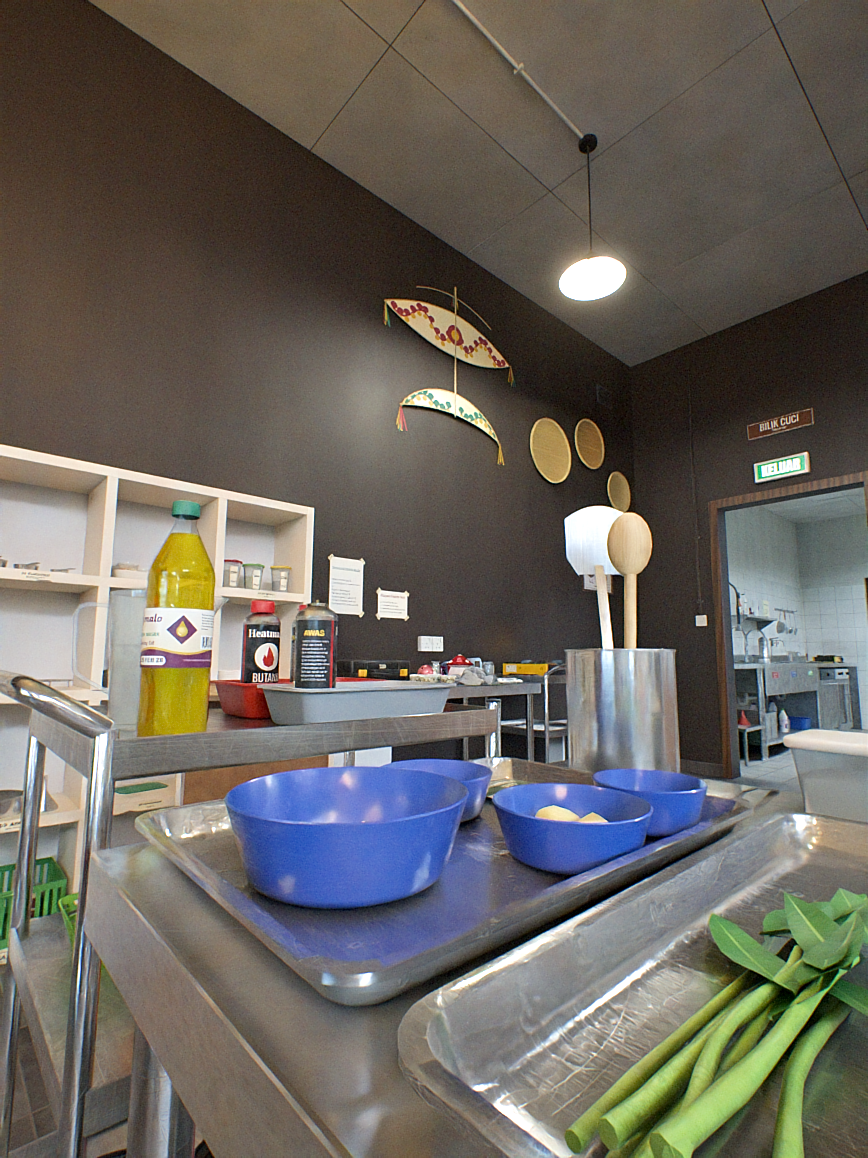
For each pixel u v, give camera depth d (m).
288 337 2.957
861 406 4.048
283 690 0.803
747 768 4.898
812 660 8.260
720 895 0.319
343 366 3.178
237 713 0.959
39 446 2.176
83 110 2.390
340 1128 0.168
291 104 2.890
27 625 2.091
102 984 0.731
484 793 0.480
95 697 1.941
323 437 3.046
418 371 3.566
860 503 7.445
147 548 2.393
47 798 1.873
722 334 4.837
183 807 0.427
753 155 3.162
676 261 4.010
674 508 5.014
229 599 2.423
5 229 2.166
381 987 0.219
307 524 2.557
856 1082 0.186
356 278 3.298
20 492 2.113
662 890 0.287
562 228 3.710
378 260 3.425
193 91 2.727
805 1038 0.194
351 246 3.295
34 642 2.101
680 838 0.362
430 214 3.601
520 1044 0.197
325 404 3.074
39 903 1.804
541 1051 0.198
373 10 2.467
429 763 0.551
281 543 2.725
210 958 0.261
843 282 4.201
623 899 0.270
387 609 3.230
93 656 1.949
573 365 4.791
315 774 0.431
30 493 2.134
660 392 5.214
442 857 0.333
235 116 2.867
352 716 0.825
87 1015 0.529
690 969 0.252
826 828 0.410
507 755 3.798
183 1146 0.366
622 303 4.488
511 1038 0.197
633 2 2.429
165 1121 0.360
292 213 3.043
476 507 3.814
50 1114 1.159
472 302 3.979
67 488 2.187
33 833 0.860
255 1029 0.212
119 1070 0.580
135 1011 0.298
